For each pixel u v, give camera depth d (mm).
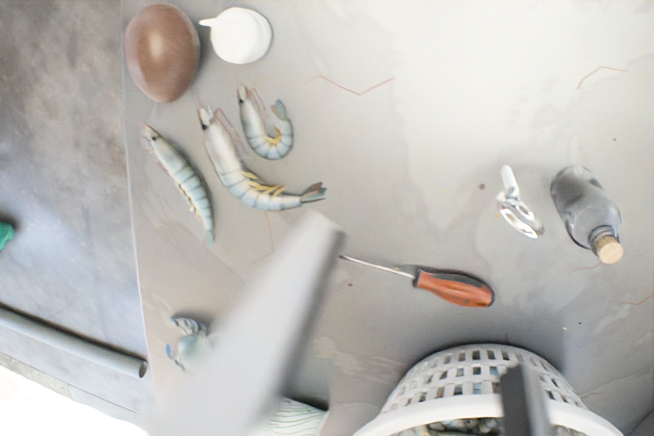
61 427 2801
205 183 412
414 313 433
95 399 2411
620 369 410
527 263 376
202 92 366
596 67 283
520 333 416
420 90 325
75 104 1405
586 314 387
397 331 449
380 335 457
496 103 316
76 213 1661
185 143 395
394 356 468
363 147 359
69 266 1838
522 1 275
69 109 1421
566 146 318
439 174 355
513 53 295
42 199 1673
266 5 318
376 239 400
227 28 290
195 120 381
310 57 331
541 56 291
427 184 362
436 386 374
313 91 345
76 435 2794
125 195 1552
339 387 515
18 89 1428
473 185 353
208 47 345
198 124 382
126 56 306
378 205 382
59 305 2012
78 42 1284
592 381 426
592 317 387
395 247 399
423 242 390
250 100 353
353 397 519
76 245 1756
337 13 310
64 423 2745
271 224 418
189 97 371
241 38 295
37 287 1989
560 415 298
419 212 376
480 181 350
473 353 437
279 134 366
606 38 272
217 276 468
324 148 367
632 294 365
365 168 368
